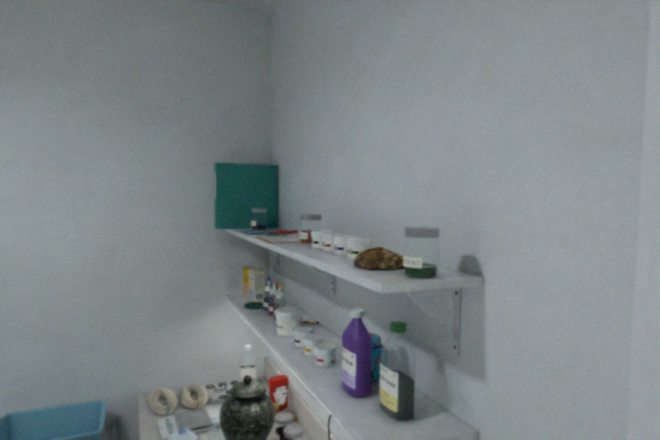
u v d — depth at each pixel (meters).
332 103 1.642
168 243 2.199
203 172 2.242
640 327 0.641
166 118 2.162
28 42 1.934
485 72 0.940
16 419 1.928
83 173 2.042
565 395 0.775
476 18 0.963
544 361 0.813
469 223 0.989
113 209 2.097
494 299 0.923
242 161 2.313
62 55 1.984
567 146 0.767
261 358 2.413
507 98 0.887
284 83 2.140
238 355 2.364
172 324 2.228
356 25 1.465
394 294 1.271
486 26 0.936
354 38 1.479
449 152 1.048
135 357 2.171
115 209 2.101
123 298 2.136
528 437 0.848
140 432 1.817
